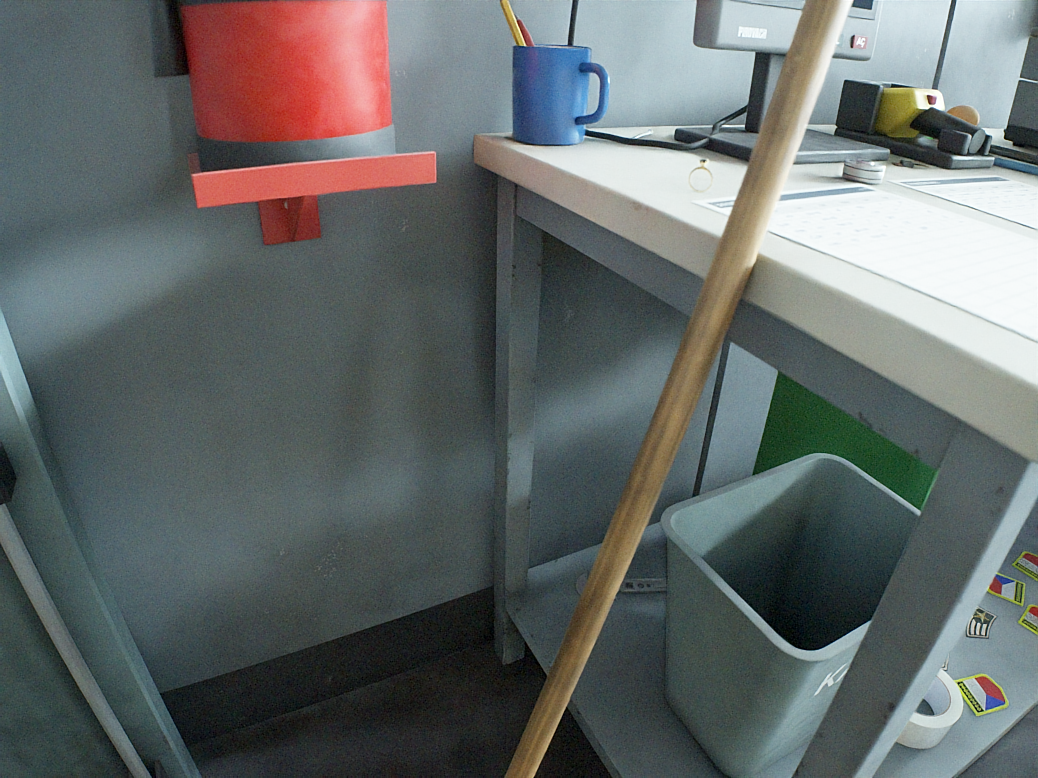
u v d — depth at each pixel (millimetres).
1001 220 499
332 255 718
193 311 675
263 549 854
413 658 1095
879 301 326
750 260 373
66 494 609
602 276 903
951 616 332
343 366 787
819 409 949
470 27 669
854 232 431
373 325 780
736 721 689
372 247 735
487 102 717
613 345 972
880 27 924
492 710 1045
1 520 525
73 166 560
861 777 427
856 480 800
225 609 870
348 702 1045
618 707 840
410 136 696
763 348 427
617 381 1010
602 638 938
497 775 949
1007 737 984
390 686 1076
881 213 483
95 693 653
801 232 423
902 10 929
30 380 625
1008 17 1051
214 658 900
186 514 778
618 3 729
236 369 726
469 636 1135
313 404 792
